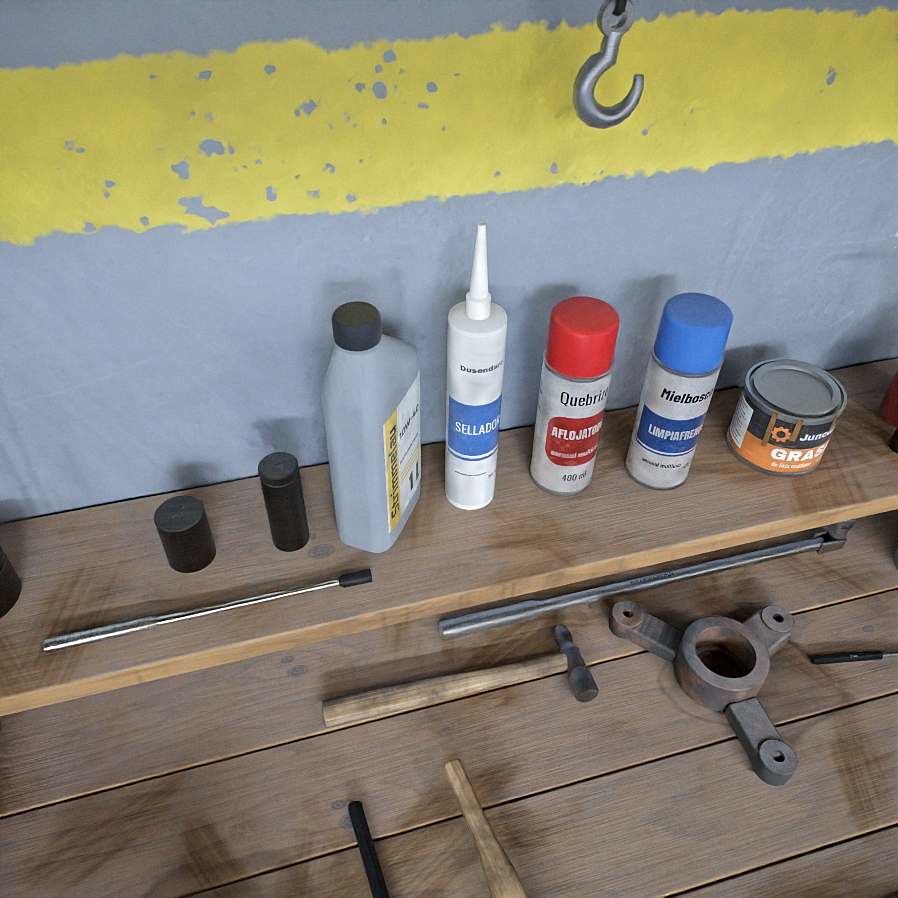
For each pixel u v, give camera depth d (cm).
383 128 64.4
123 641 70.1
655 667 103.7
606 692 101.1
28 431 74.0
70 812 89.7
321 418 82.5
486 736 96.6
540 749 95.6
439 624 105.5
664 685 101.9
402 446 72.4
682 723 98.3
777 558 115.5
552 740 96.4
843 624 108.9
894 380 90.8
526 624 108.0
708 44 67.4
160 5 54.8
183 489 83.8
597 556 77.6
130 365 72.4
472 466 77.4
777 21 67.7
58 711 98.2
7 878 84.9
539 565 76.7
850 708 100.0
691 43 66.9
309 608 72.8
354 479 70.9
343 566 76.3
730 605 110.8
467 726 97.5
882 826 90.0
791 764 91.7
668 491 83.9
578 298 73.5
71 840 87.6
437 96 63.9
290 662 103.4
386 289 74.4
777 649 104.5
